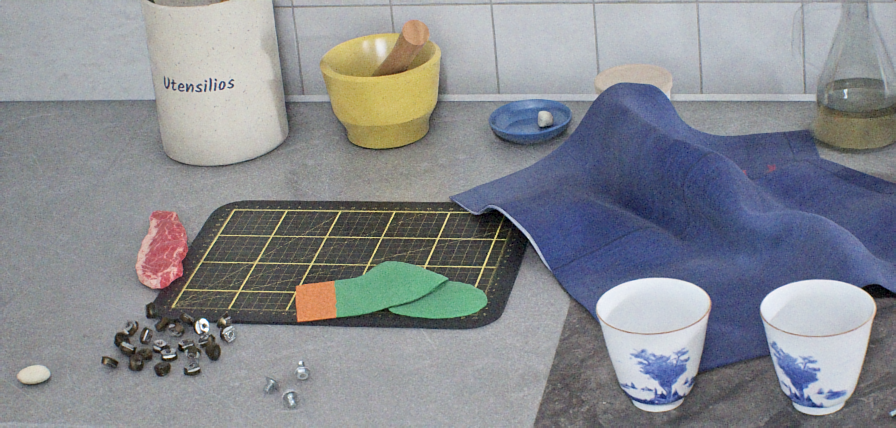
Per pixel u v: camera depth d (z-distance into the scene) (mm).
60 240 1964
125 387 1717
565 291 1796
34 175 2097
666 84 2017
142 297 1851
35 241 1966
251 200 1995
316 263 1872
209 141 2064
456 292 1797
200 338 1764
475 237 1890
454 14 2127
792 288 1607
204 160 2074
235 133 2063
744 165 1966
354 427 1635
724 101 2108
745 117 2071
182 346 1757
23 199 2050
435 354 1722
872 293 1744
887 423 1571
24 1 2220
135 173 2079
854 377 1572
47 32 2232
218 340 1773
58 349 1782
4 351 1786
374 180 2018
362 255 1878
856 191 1901
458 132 2097
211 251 1910
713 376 1653
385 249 1884
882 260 1785
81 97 2259
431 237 1897
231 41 2026
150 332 1772
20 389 1728
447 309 1774
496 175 2004
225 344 1766
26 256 1941
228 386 1705
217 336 1779
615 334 1576
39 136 2181
